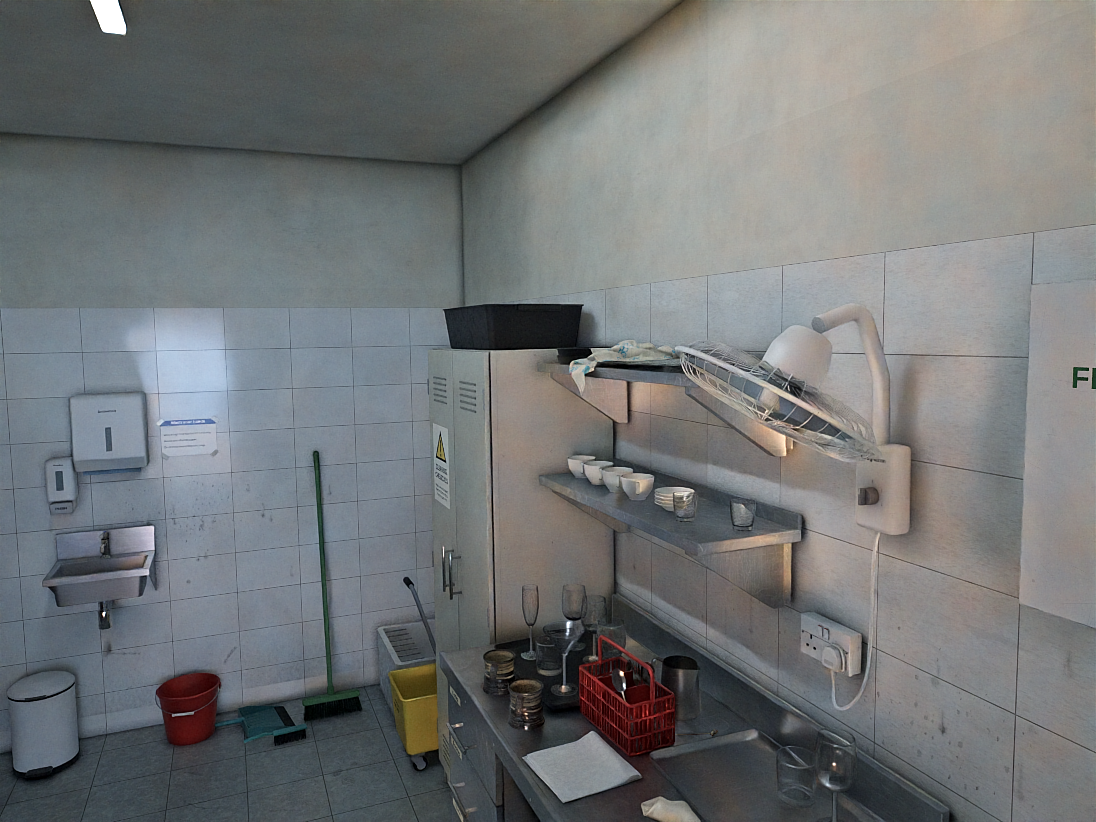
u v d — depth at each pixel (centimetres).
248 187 370.1
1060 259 119.1
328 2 207.8
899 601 151.1
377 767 332.1
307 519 391.8
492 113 314.0
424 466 413.1
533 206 317.2
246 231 371.2
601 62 256.1
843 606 165.2
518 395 244.4
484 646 243.3
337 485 396.3
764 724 187.3
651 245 231.8
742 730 189.7
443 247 408.4
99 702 361.6
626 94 241.6
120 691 364.7
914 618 148.0
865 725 160.9
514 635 249.9
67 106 296.1
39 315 341.4
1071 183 117.0
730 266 196.3
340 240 388.1
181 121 318.8
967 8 131.7
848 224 158.9
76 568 345.8
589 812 158.1
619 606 255.6
